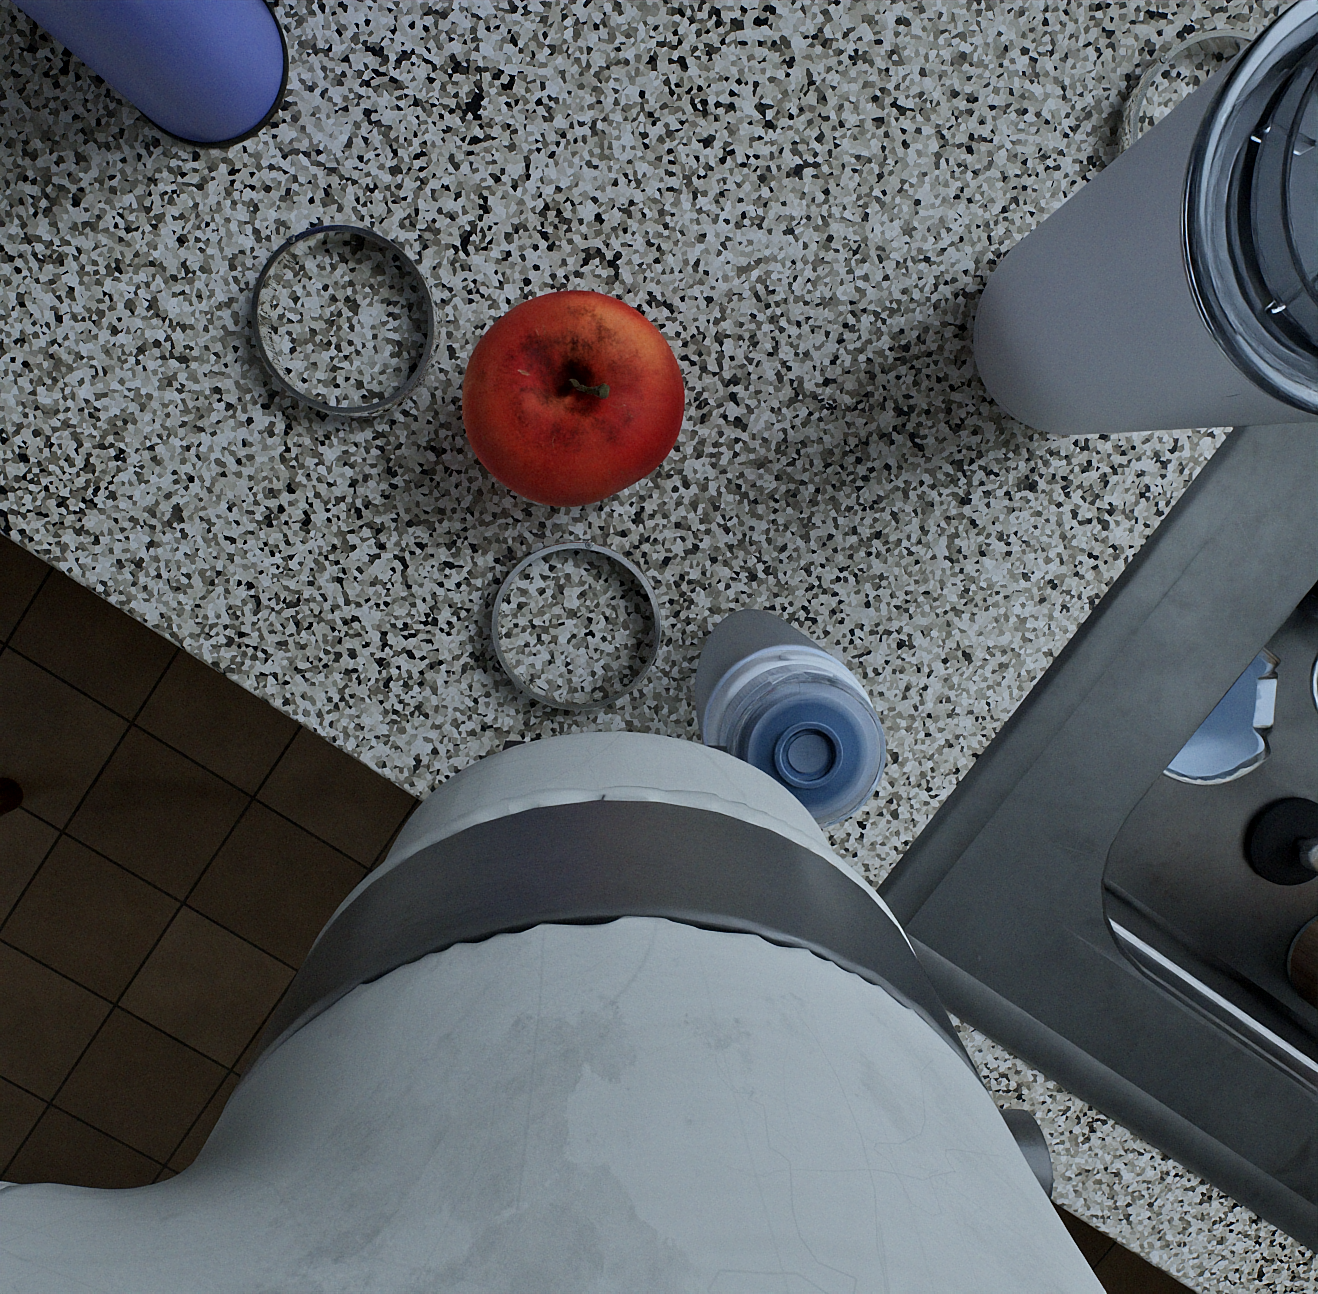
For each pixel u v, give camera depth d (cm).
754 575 30.7
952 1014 33.9
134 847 124.2
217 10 23.0
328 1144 5.1
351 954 7.4
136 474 29.1
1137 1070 34.4
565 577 30.4
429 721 31.0
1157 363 19.3
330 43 27.3
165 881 125.2
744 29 27.8
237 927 126.9
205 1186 5.2
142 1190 5.4
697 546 30.4
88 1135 131.2
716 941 6.5
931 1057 6.5
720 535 30.4
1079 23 28.2
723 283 29.0
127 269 28.1
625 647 30.9
